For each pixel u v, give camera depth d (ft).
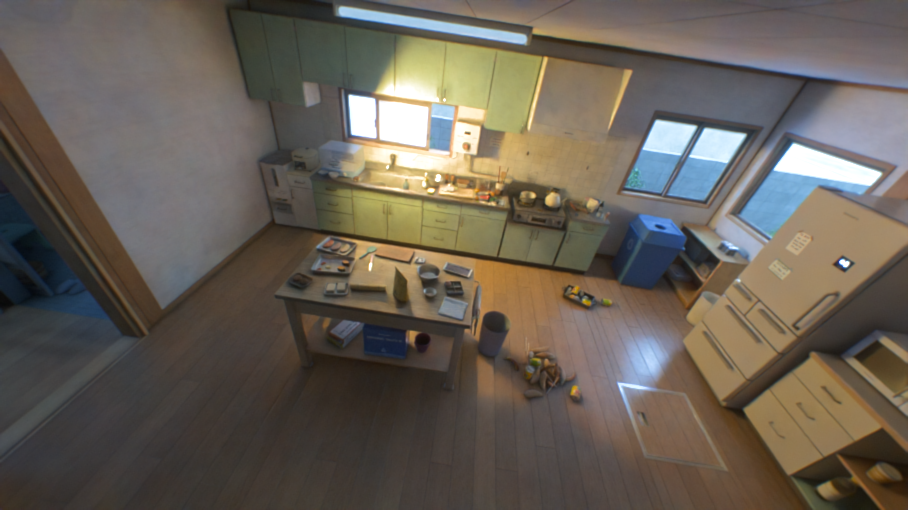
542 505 6.652
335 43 10.057
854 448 6.552
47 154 6.186
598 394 9.015
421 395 8.314
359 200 12.583
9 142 5.584
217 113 10.090
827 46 2.958
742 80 10.567
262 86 11.024
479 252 13.503
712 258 13.073
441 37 10.672
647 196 13.182
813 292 7.126
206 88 9.546
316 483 6.467
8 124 5.610
